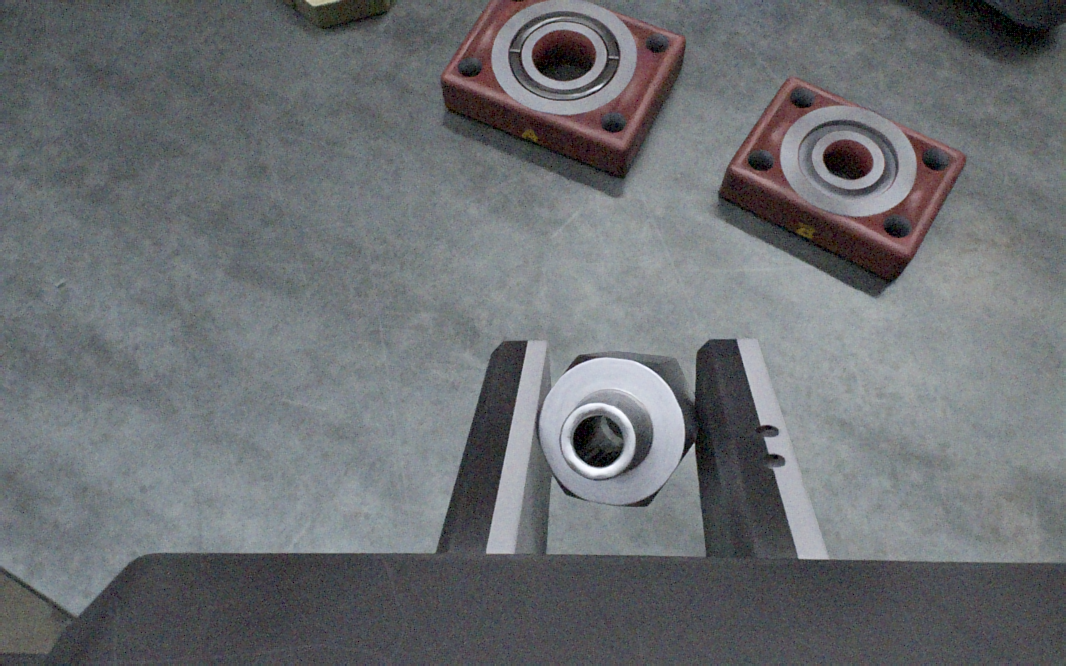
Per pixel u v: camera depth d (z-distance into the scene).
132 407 0.288
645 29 0.329
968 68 0.341
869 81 0.339
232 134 0.334
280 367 0.293
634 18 0.332
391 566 0.079
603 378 0.118
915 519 0.269
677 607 0.073
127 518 0.273
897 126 0.308
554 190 0.321
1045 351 0.292
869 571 0.075
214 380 0.292
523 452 0.111
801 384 0.288
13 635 1.118
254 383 0.291
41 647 1.112
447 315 0.301
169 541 0.270
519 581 0.076
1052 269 0.304
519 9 0.334
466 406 0.287
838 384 0.288
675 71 0.331
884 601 0.073
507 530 0.098
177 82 0.344
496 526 0.098
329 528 0.271
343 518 0.272
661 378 0.116
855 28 0.350
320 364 0.294
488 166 0.326
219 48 0.351
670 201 0.318
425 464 0.279
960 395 0.286
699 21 0.353
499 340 0.296
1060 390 0.286
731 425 0.115
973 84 0.338
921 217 0.293
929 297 0.301
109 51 0.351
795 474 0.105
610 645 0.070
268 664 0.071
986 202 0.316
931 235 0.311
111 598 0.078
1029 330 0.295
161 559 0.081
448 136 0.332
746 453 0.109
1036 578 0.074
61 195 0.323
